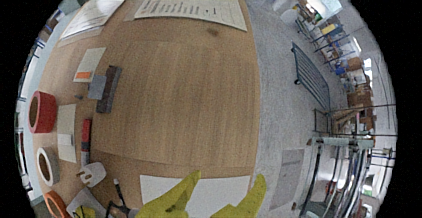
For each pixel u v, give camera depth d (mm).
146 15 143
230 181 189
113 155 143
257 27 1346
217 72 184
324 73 2115
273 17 1536
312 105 1661
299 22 1705
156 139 160
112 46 136
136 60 149
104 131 137
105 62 135
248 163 197
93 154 131
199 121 175
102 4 99
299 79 1282
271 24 1471
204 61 178
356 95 2823
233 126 189
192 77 173
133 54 147
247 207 57
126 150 147
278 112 1350
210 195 179
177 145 167
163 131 162
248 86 198
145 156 155
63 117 107
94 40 120
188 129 171
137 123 152
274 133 1324
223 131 185
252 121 199
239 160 192
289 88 1442
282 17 1520
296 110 1474
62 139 105
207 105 179
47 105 71
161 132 162
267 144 1291
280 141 1356
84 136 115
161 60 161
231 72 190
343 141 850
